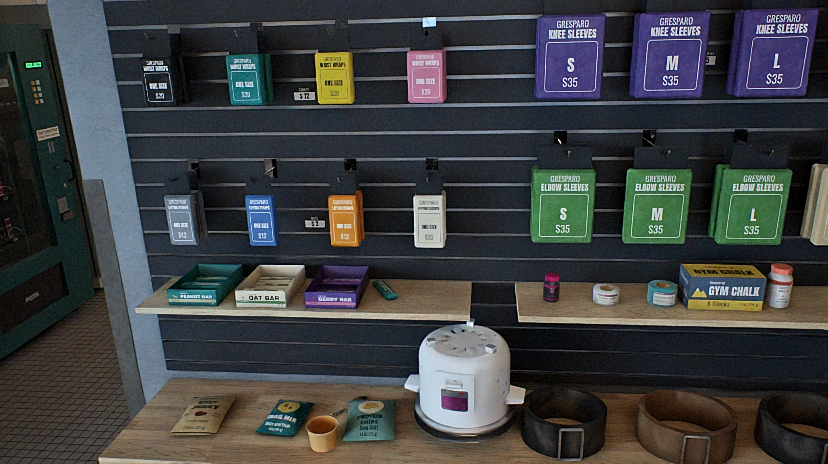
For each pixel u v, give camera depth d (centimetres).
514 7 162.0
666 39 146.9
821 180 155.7
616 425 180.9
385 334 196.5
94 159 190.0
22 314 355.0
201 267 193.0
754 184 155.5
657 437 165.7
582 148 158.4
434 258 187.9
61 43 179.6
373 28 167.3
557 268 183.7
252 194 173.6
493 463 166.4
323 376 206.4
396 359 199.0
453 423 164.2
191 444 177.3
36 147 362.7
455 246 184.7
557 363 193.6
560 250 181.8
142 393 215.7
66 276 389.2
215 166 184.4
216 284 179.2
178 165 185.5
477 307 190.3
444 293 178.9
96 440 280.1
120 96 180.5
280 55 172.1
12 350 345.1
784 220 158.1
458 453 170.7
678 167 157.4
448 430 163.6
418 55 155.6
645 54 148.4
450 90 170.4
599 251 180.7
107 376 332.8
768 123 164.8
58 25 178.0
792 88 147.5
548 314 164.2
